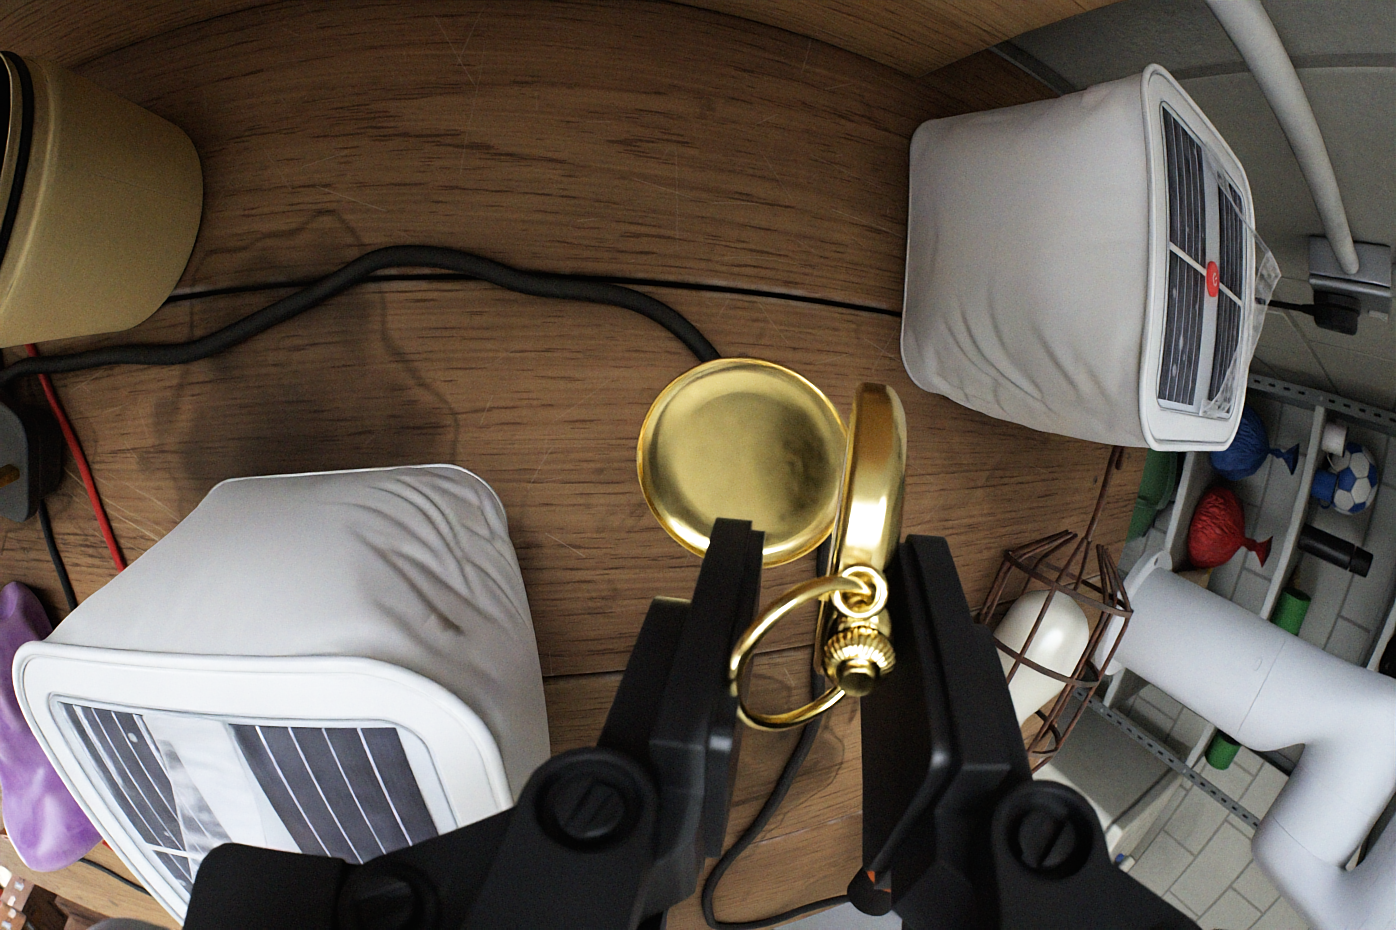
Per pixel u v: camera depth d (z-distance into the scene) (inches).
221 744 2.55
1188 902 40.95
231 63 3.94
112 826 2.18
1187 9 3.65
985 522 10.23
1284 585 34.73
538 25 5.32
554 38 5.45
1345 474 28.07
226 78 4.00
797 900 12.93
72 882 5.02
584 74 5.75
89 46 2.28
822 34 6.16
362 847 3.10
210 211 4.59
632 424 7.36
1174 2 3.68
